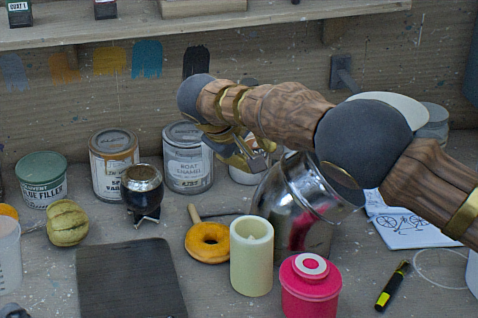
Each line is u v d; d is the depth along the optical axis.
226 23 1.370
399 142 0.710
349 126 0.719
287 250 1.337
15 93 1.626
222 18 1.372
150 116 1.673
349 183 0.734
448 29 1.596
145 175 1.521
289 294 1.231
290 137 0.796
